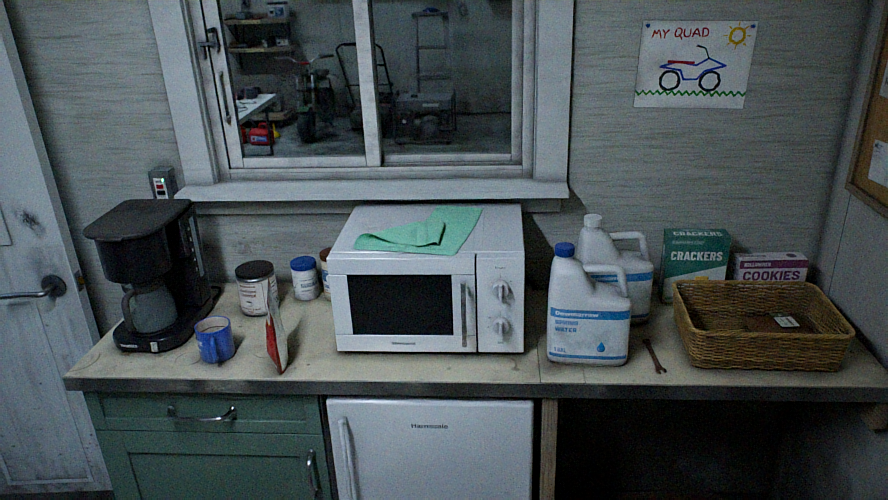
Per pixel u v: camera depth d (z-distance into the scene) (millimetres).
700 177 1824
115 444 1738
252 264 1876
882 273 1571
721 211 1859
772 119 1747
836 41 1658
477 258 1529
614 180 1844
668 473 2248
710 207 1857
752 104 1735
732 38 1670
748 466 2212
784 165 1794
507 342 1614
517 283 1547
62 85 1843
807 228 1862
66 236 1868
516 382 1541
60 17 1767
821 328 1629
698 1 1643
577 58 1718
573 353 1573
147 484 1799
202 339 1623
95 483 2201
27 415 2085
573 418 2182
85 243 2042
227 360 1664
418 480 1689
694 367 1568
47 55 1811
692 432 2173
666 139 1788
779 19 1647
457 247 1575
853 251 1699
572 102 1765
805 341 1638
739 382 1510
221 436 1702
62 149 1921
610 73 1728
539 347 1669
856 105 1683
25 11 1767
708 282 1727
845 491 1743
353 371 1602
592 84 1742
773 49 1676
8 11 1770
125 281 1619
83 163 1934
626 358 1578
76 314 1942
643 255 1710
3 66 1655
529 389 1541
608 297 1526
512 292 1557
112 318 2148
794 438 2045
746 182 1820
